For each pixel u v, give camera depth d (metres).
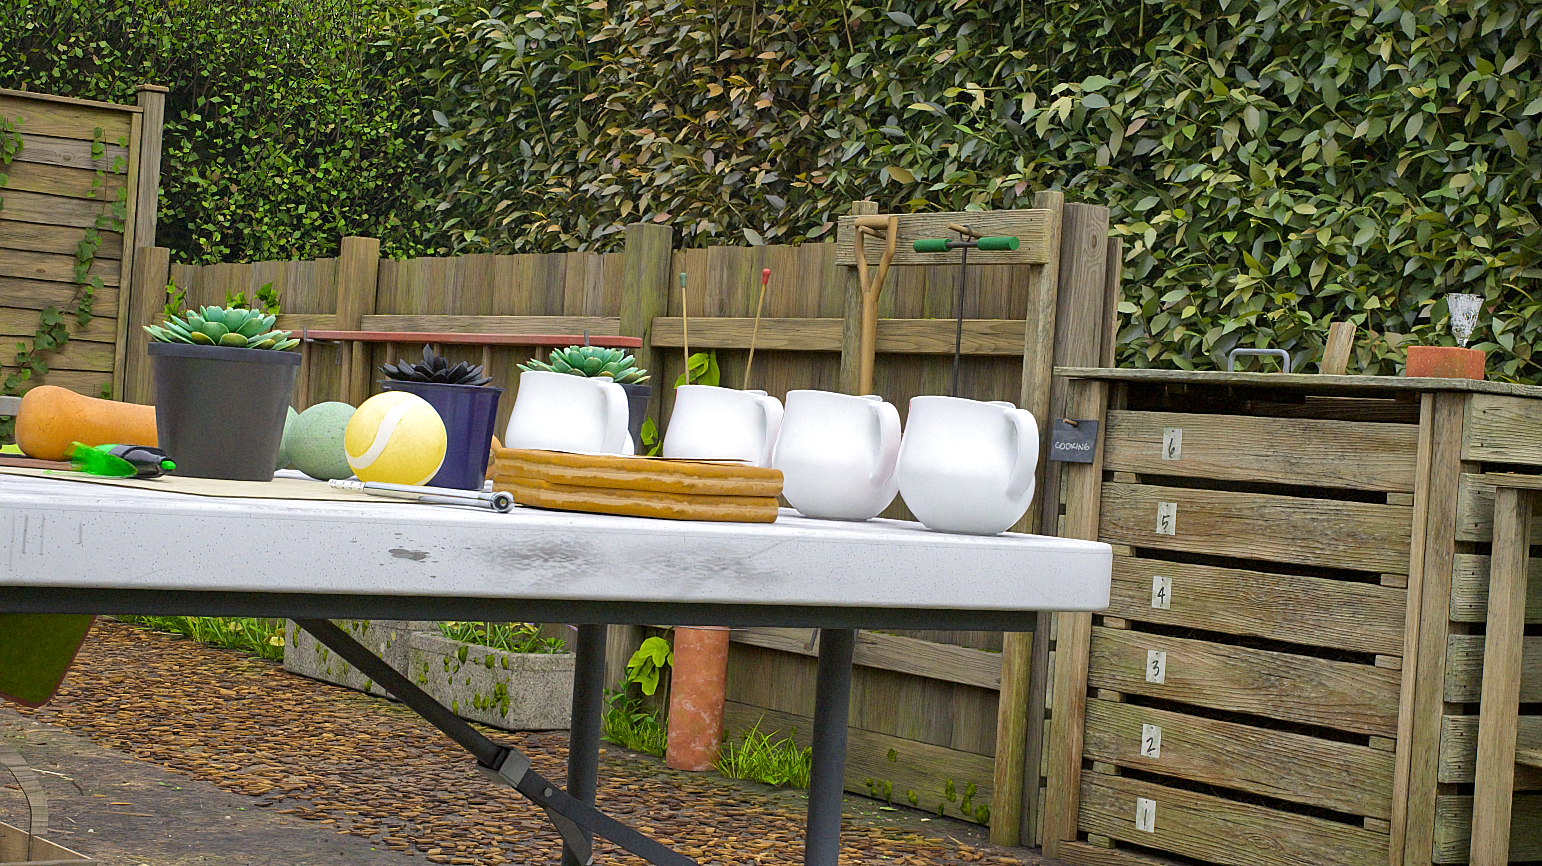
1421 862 4.489
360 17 11.249
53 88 10.221
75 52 10.463
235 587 1.446
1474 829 4.431
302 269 8.518
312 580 1.471
